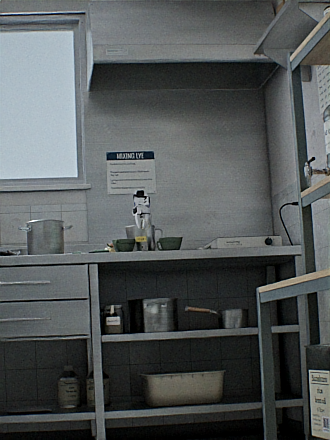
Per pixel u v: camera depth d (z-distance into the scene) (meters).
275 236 3.967
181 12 4.117
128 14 4.077
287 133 4.126
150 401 3.826
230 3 4.187
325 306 3.630
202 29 4.061
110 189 4.364
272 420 2.788
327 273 2.135
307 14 3.193
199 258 3.778
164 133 4.442
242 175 4.464
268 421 2.786
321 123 3.609
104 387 3.967
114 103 4.430
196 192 4.422
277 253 3.822
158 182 4.405
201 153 4.452
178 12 4.115
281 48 3.734
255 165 4.479
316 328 2.845
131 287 4.325
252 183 4.465
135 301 3.930
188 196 4.415
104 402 3.955
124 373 4.266
